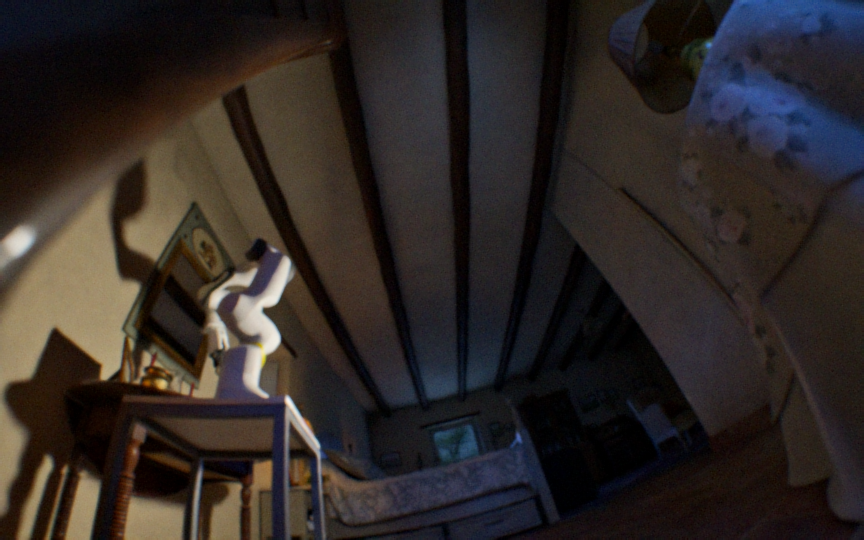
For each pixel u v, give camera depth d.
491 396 6.275
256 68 0.286
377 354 4.495
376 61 1.883
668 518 0.697
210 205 2.016
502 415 5.949
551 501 2.002
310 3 0.653
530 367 6.177
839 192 0.184
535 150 2.644
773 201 0.352
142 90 0.103
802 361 0.280
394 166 2.511
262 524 1.550
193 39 0.143
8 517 0.289
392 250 3.158
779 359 0.407
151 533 0.778
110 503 0.305
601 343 6.027
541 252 3.679
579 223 2.663
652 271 1.843
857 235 0.201
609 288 4.416
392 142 2.356
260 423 0.590
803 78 0.227
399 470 5.312
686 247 1.484
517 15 1.793
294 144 2.167
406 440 5.740
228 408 0.501
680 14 0.725
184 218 1.671
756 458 0.671
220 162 2.082
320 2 0.854
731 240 0.434
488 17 1.784
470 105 2.259
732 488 0.580
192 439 0.618
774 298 0.349
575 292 4.514
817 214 0.269
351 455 2.743
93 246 0.914
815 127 0.210
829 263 0.269
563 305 4.408
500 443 5.539
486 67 2.056
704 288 1.411
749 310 0.491
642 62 1.000
